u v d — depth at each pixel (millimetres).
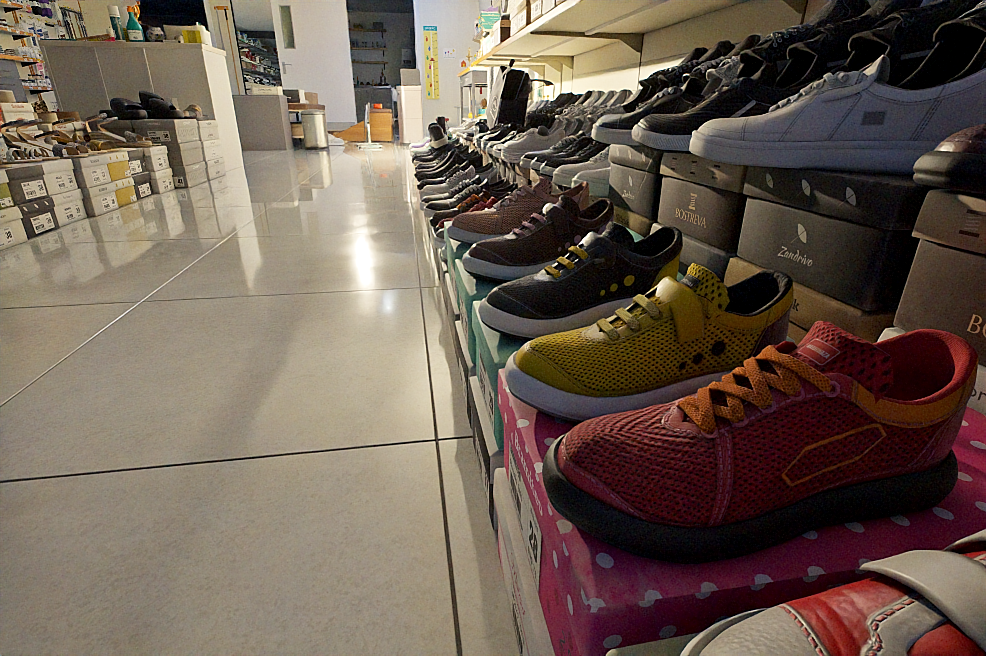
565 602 242
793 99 514
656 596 215
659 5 1914
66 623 409
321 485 560
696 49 1456
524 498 345
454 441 635
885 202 417
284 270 1309
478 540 489
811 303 496
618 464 232
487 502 520
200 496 544
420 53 8138
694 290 338
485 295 584
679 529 222
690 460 230
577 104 2052
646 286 495
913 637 142
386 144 6080
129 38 3046
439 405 712
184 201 2285
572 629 232
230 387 757
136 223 1843
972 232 351
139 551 476
